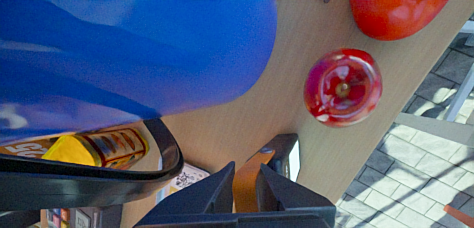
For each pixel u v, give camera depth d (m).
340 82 0.168
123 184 0.075
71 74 0.065
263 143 0.274
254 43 0.172
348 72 0.160
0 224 1.163
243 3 0.128
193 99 0.153
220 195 0.082
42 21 0.051
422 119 0.398
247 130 0.274
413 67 0.208
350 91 0.169
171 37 0.086
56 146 0.256
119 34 0.067
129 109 0.105
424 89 0.958
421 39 0.200
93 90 0.076
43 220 0.453
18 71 0.055
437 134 0.339
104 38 0.065
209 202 0.068
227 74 0.161
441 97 0.952
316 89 0.167
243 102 0.263
